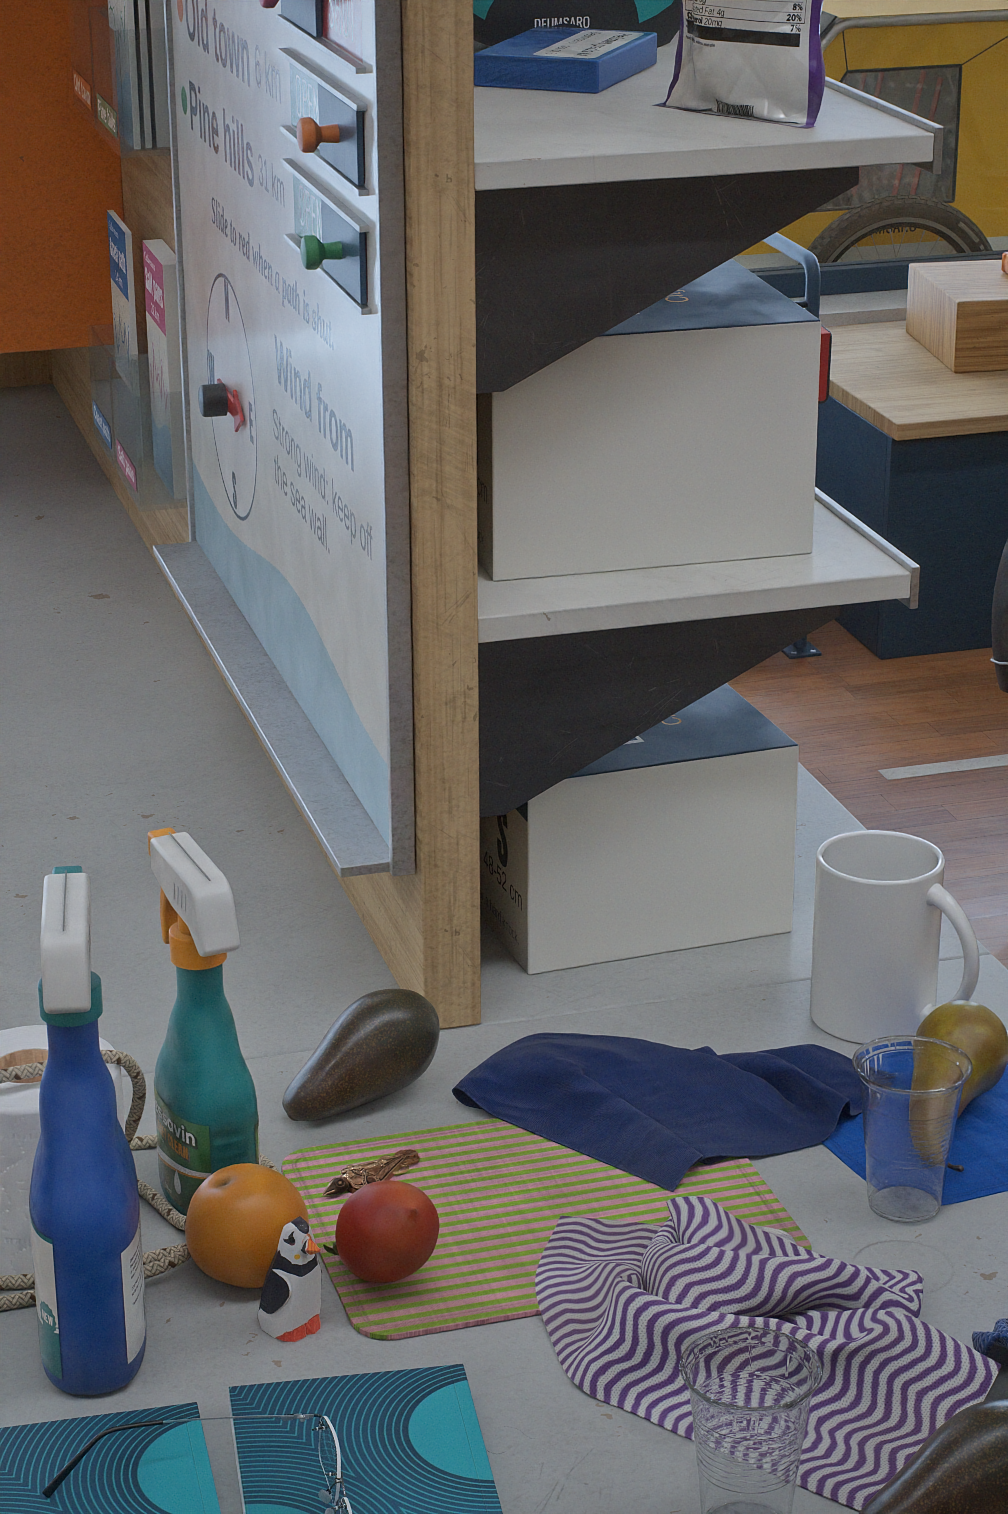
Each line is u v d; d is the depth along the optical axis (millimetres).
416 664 1869
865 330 5487
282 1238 1612
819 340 1924
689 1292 1599
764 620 1954
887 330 5486
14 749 2426
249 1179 1661
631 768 2010
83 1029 1538
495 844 2073
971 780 4603
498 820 2059
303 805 2020
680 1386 1574
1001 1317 1651
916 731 4792
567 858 2018
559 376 1888
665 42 2142
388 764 1902
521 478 1908
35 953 2077
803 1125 1844
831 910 1925
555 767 1950
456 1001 1964
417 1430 1528
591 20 2110
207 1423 1560
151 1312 1657
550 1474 1518
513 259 1810
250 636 2327
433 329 1783
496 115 1894
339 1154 1810
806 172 1844
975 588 5096
